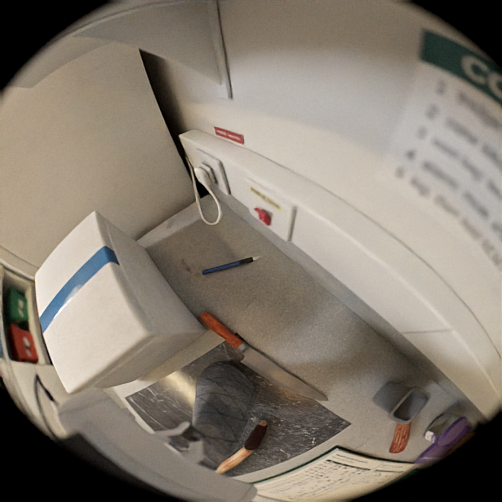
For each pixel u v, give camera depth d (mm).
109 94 167
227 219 465
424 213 115
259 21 60
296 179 206
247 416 156
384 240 155
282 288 361
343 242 170
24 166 116
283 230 242
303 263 355
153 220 486
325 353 281
